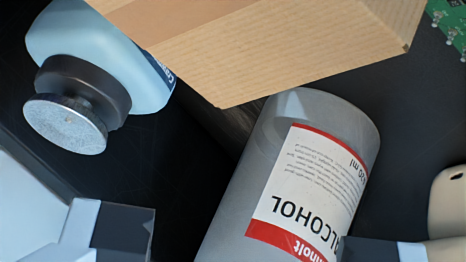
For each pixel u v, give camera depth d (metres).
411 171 0.624
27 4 0.581
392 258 0.188
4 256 0.590
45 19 0.500
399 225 0.683
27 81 0.579
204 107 0.656
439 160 0.603
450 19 0.478
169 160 0.653
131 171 0.630
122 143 0.626
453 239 0.533
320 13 0.355
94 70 0.483
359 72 0.563
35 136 0.581
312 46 0.372
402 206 0.662
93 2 0.403
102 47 0.478
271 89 0.406
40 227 0.608
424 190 0.636
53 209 0.615
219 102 0.428
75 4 0.497
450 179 0.584
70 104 0.477
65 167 0.595
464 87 0.539
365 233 0.710
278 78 0.397
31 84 0.581
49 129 0.505
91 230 0.184
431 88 0.550
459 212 0.568
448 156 0.596
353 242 0.191
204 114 0.663
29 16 0.582
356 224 0.705
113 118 0.498
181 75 0.422
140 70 0.490
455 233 0.568
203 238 0.671
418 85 0.552
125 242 0.182
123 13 0.401
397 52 0.357
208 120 0.667
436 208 0.584
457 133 0.574
